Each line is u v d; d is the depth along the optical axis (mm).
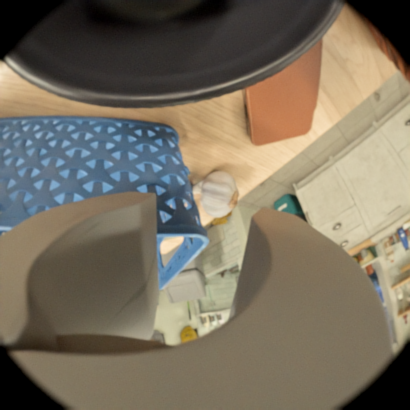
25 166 116
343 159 1695
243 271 66
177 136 207
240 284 68
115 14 80
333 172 1769
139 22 88
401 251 1477
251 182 313
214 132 220
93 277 51
